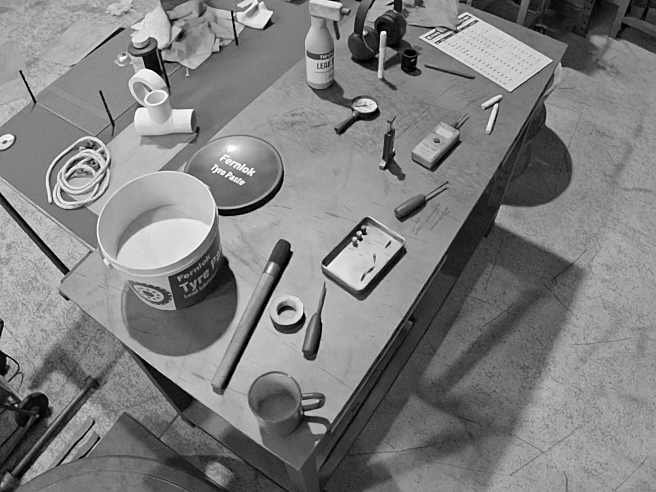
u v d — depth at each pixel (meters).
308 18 1.655
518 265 2.081
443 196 1.123
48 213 1.218
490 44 1.439
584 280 2.034
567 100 2.664
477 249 2.128
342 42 1.446
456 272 1.882
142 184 0.967
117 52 1.581
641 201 2.266
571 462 1.629
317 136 1.229
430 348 1.890
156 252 0.971
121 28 3.125
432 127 1.243
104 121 1.391
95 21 3.201
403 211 1.077
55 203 1.232
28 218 2.262
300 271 1.023
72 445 1.674
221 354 0.928
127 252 0.962
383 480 1.629
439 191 1.131
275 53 1.545
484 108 1.277
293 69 1.377
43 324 1.956
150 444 1.689
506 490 1.591
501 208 2.246
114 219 0.953
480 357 1.864
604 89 2.729
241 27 1.630
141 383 1.825
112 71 1.523
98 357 1.880
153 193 0.994
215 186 1.130
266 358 0.923
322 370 0.909
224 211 1.098
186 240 0.984
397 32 1.379
